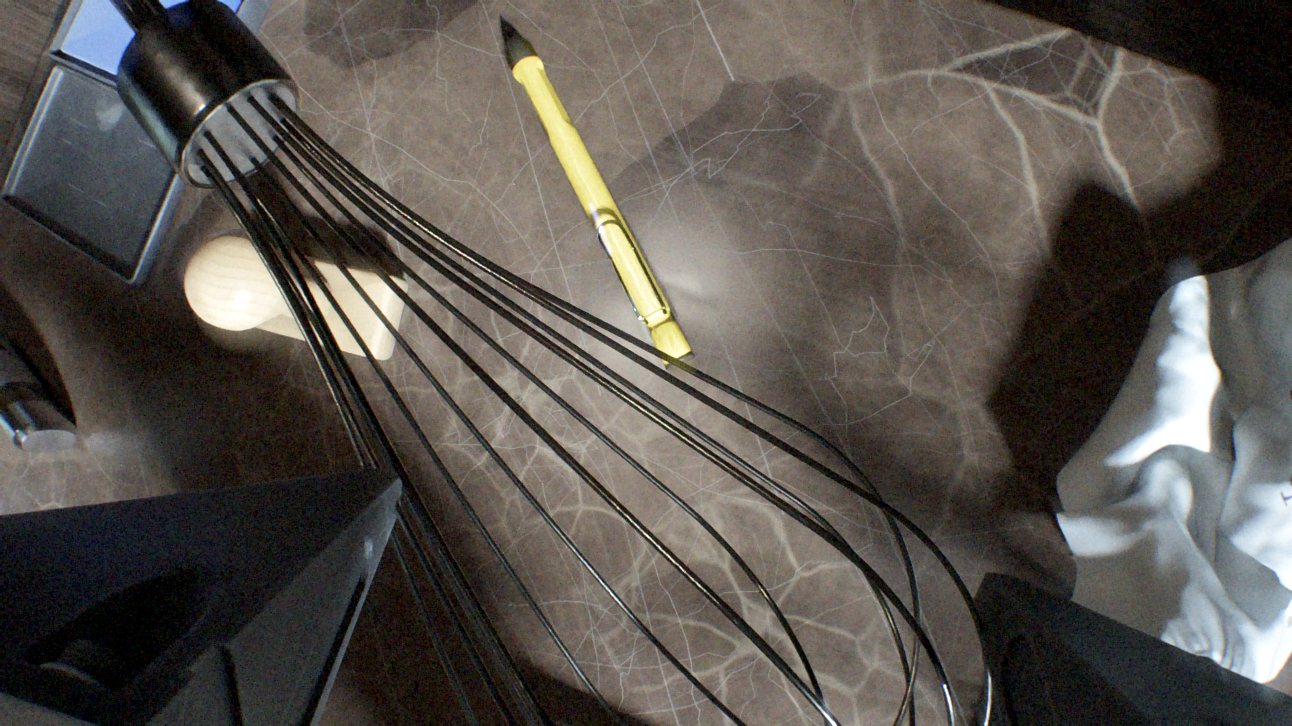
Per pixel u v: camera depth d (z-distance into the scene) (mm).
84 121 369
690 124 304
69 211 366
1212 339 240
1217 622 200
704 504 291
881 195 286
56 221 368
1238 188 258
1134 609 221
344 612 92
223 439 337
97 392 356
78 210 365
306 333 119
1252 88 969
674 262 301
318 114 340
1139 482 244
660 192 304
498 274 116
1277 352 229
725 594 287
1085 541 236
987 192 278
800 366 288
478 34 326
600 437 139
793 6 299
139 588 62
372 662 314
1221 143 261
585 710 294
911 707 126
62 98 375
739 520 288
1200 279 240
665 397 297
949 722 96
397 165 329
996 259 276
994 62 281
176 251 351
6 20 363
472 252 123
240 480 334
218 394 340
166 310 350
